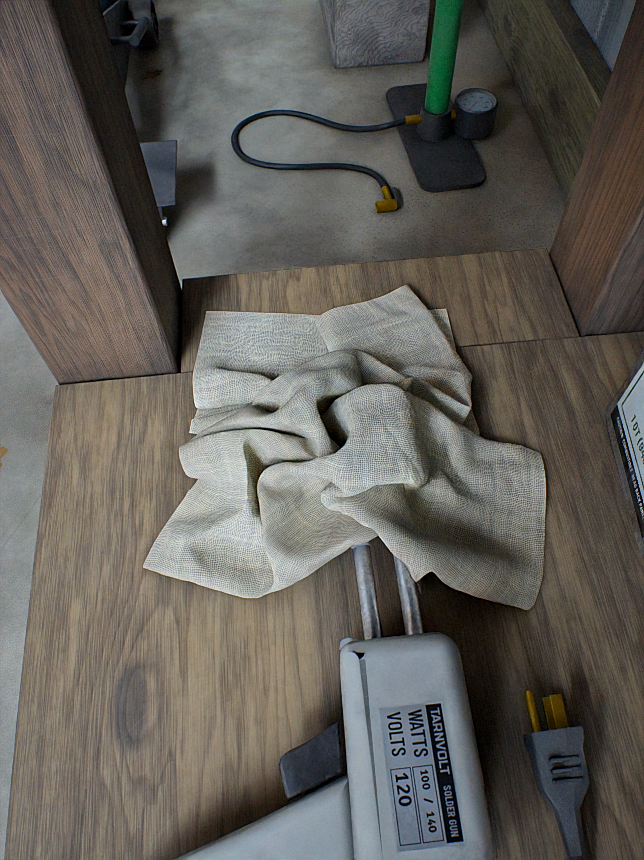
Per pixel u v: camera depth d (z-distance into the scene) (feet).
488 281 1.700
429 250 2.657
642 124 1.234
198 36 3.508
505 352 1.585
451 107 3.089
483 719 1.178
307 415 1.289
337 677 1.223
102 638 1.268
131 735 1.179
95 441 1.490
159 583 1.321
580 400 1.512
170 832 1.099
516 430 1.477
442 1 2.466
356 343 1.566
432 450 1.388
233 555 1.337
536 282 1.695
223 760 1.155
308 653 1.246
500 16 3.253
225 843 0.972
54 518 1.397
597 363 1.563
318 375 1.335
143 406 1.533
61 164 1.072
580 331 1.618
